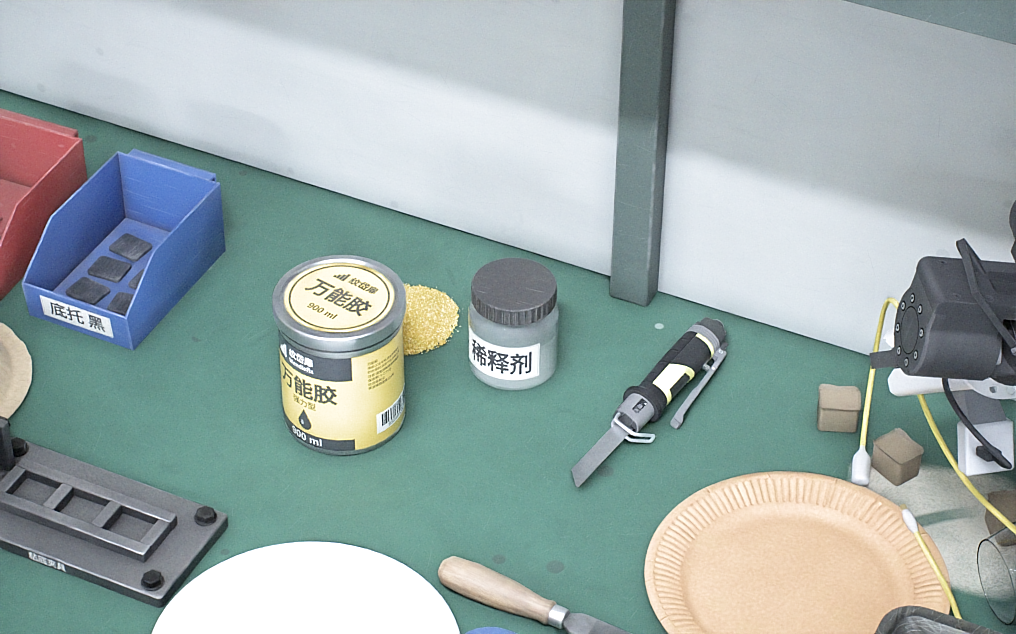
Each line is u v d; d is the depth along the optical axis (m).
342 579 1.829
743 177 1.983
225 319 2.066
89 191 2.096
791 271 2.019
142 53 2.207
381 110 2.117
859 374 2.020
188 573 1.831
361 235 2.157
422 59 2.062
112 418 1.968
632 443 1.952
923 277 1.550
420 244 2.148
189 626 1.784
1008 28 1.495
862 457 1.925
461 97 2.067
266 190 2.206
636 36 1.916
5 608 1.806
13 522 1.859
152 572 1.810
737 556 1.854
